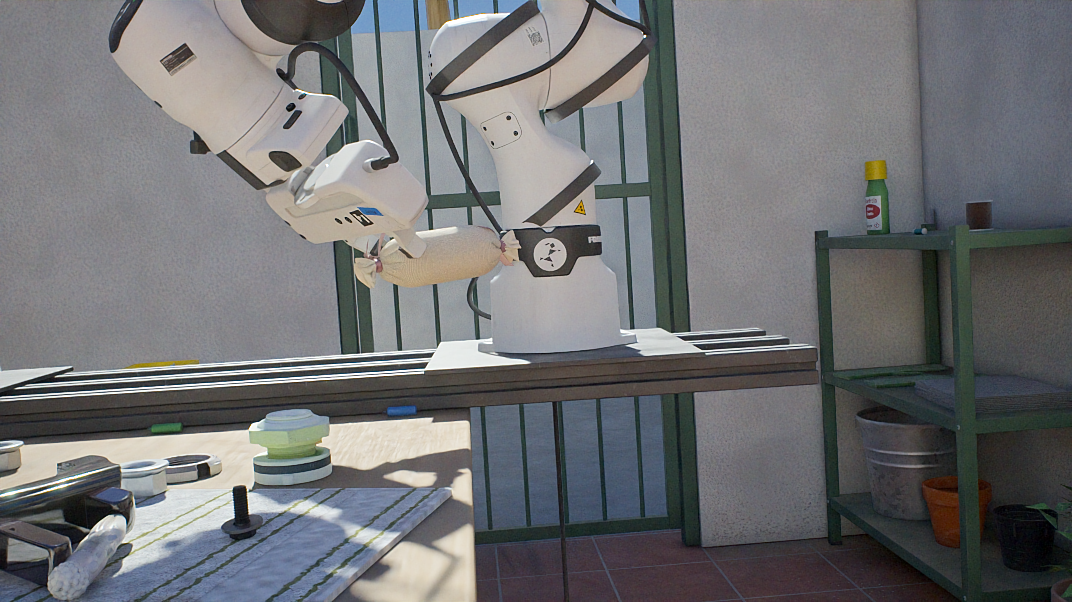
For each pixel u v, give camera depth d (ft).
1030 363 7.914
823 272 9.260
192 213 9.120
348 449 2.904
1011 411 6.957
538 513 11.212
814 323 9.558
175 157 9.082
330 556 1.845
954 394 7.111
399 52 19.388
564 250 3.683
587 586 8.754
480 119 3.722
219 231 9.145
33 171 9.008
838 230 9.521
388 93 19.420
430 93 3.822
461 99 3.692
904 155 9.521
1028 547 7.094
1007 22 7.917
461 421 3.248
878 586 8.319
